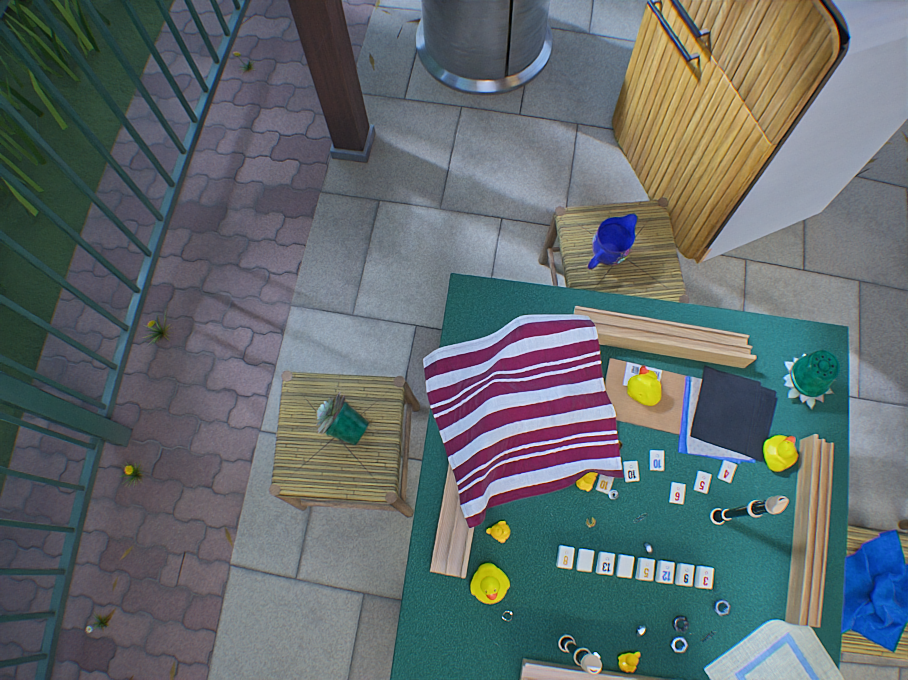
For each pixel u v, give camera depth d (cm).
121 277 197.4
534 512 143.9
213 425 213.9
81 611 198.0
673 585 139.5
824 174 194.0
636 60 200.8
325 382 180.5
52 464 210.5
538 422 145.2
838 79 136.6
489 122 242.8
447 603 139.0
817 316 222.6
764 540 141.7
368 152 236.6
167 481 209.1
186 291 226.2
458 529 139.7
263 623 197.7
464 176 236.9
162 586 200.4
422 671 135.3
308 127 242.9
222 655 195.0
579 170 237.4
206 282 227.0
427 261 228.4
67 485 183.7
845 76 136.5
